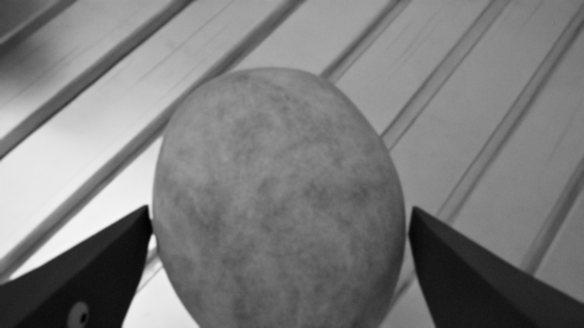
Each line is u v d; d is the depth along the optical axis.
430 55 0.277
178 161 0.111
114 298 0.103
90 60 0.253
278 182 0.102
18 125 0.235
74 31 0.259
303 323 0.102
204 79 0.260
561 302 0.079
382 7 0.287
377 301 0.111
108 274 0.100
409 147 0.252
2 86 0.242
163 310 0.209
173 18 0.270
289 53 0.268
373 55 0.273
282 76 0.120
